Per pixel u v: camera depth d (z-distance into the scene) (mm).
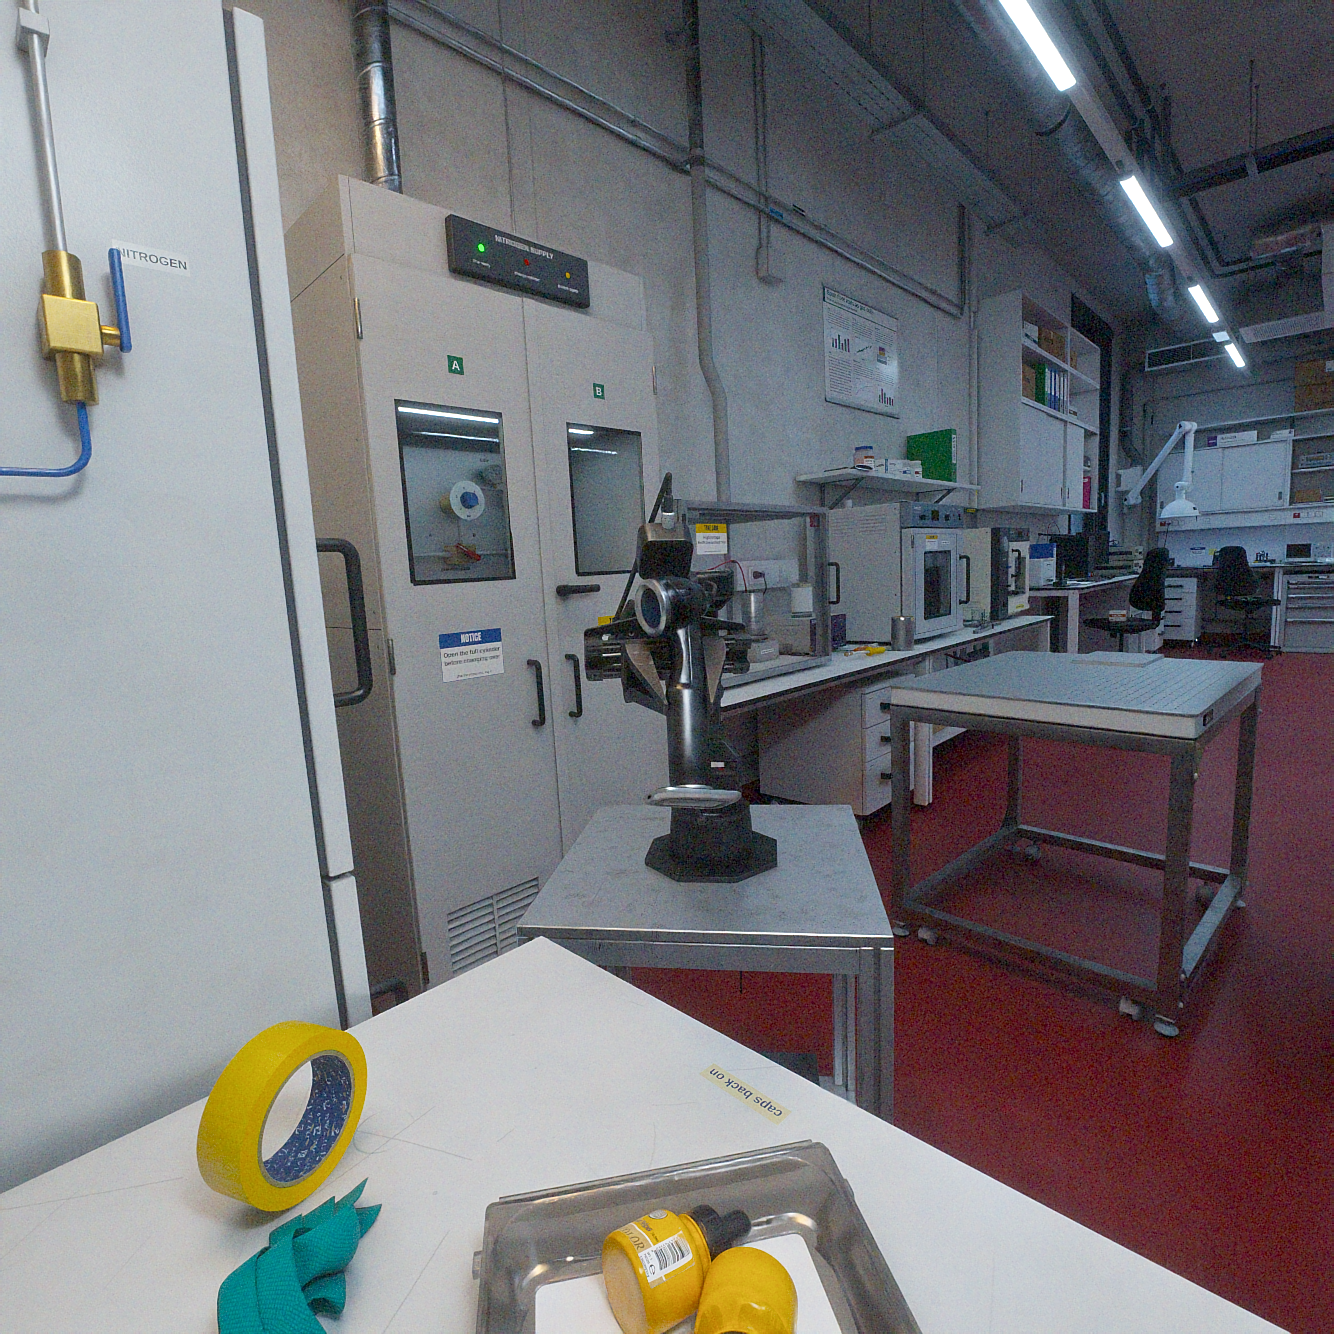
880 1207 441
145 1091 561
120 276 498
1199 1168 1283
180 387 552
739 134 3130
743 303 3217
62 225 475
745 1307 334
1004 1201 440
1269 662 6628
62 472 484
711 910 936
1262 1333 351
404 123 2055
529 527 1808
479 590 1716
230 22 562
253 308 590
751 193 3213
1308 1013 1687
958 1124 1428
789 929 876
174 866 568
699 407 3046
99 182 506
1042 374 5309
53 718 508
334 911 667
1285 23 3456
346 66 1927
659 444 2887
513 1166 488
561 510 1878
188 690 569
